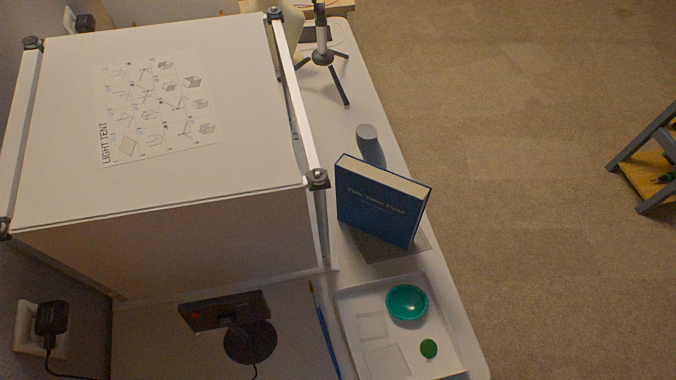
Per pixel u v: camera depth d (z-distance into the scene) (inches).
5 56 25.76
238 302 23.35
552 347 56.98
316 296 31.66
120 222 20.38
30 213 19.79
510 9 95.91
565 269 62.87
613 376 55.04
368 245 33.82
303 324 30.57
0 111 24.15
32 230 19.48
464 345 29.78
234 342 29.44
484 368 28.97
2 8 26.56
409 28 92.33
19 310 21.93
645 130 62.79
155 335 30.14
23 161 21.40
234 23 27.18
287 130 22.44
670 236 65.71
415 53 88.02
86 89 24.09
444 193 69.92
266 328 30.00
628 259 63.69
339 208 32.89
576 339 57.52
